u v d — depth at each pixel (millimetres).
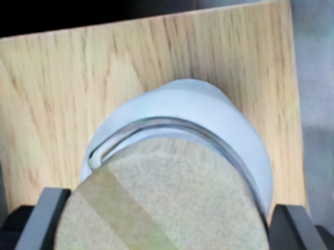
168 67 294
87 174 145
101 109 302
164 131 135
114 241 94
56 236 95
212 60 291
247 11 284
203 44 290
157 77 295
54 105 304
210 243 93
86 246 95
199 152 99
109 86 299
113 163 92
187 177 91
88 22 814
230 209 91
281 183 298
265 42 286
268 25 285
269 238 121
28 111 306
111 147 106
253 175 138
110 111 301
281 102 291
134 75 296
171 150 94
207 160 94
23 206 109
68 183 311
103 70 298
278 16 283
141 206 93
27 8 597
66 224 95
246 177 124
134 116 140
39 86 303
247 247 92
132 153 94
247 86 291
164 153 91
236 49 288
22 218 105
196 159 91
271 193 146
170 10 794
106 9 691
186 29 289
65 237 95
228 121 139
